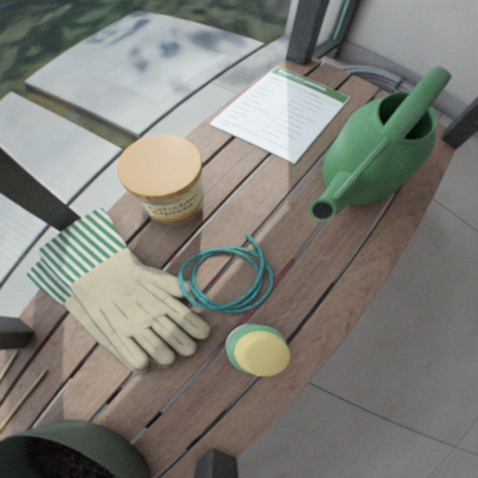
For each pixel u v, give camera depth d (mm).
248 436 389
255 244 459
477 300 728
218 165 498
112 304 410
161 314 411
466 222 789
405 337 698
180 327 424
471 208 802
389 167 375
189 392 405
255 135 513
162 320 408
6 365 391
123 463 299
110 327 402
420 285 734
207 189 486
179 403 400
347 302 448
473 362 681
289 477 591
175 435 385
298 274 456
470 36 567
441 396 655
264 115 525
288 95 542
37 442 337
